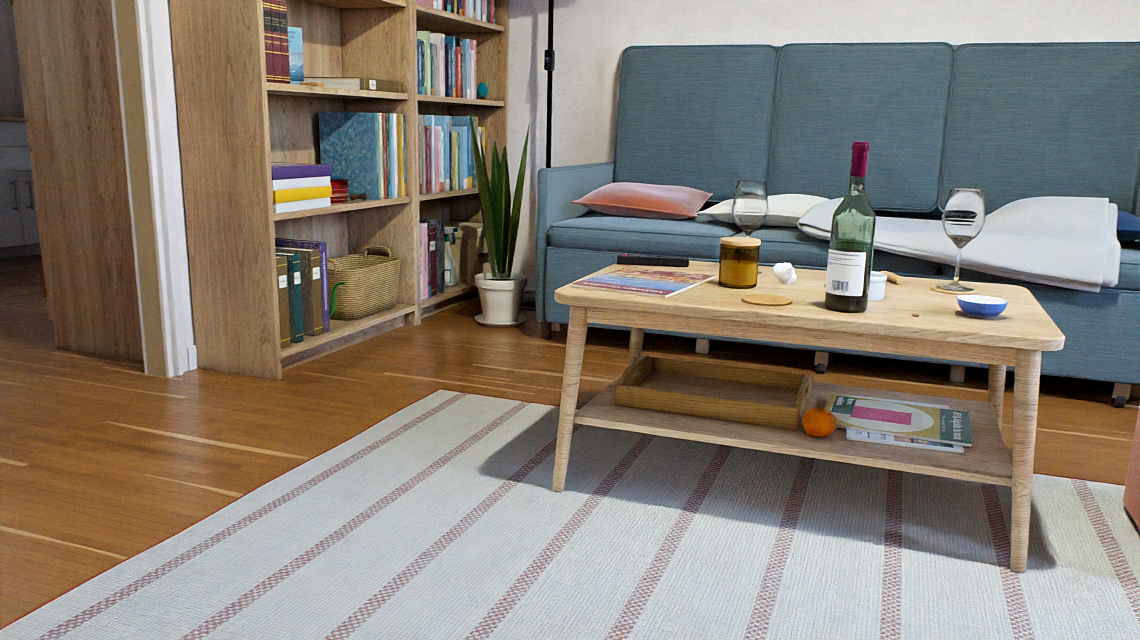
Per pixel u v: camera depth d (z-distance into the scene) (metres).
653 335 3.195
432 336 3.102
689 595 1.411
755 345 3.082
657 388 1.948
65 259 2.734
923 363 2.893
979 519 1.716
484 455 1.987
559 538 1.595
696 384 1.985
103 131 2.575
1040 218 2.527
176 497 1.740
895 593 1.432
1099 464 2.032
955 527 1.678
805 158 3.293
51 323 3.162
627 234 2.847
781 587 1.442
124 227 2.622
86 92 2.568
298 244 2.736
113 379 2.509
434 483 1.827
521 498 1.762
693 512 1.717
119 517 1.648
